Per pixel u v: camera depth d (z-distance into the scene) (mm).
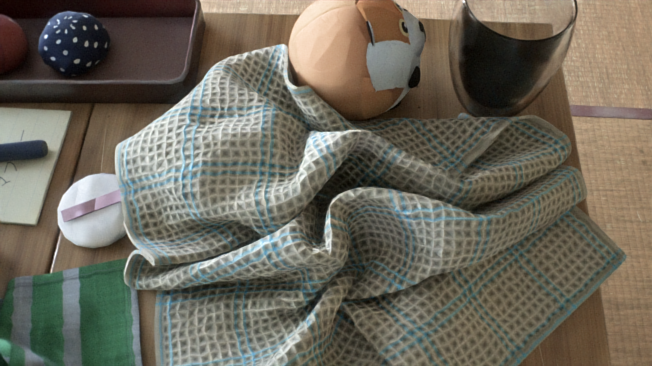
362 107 486
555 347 444
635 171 1335
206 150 446
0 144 504
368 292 440
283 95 528
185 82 526
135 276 455
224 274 429
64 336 437
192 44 539
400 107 545
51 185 505
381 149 438
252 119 465
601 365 437
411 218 426
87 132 531
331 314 423
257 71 529
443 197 445
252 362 429
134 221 461
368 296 440
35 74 556
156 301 456
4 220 485
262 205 432
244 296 453
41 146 503
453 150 507
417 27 487
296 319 450
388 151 436
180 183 444
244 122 464
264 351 437
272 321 447
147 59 564
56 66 540
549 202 464
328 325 422
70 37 527
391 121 519
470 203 450
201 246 456
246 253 421
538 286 464
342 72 467
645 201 1299
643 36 1527
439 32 587
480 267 459
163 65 561
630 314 1180
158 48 570
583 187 491
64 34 528
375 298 454
